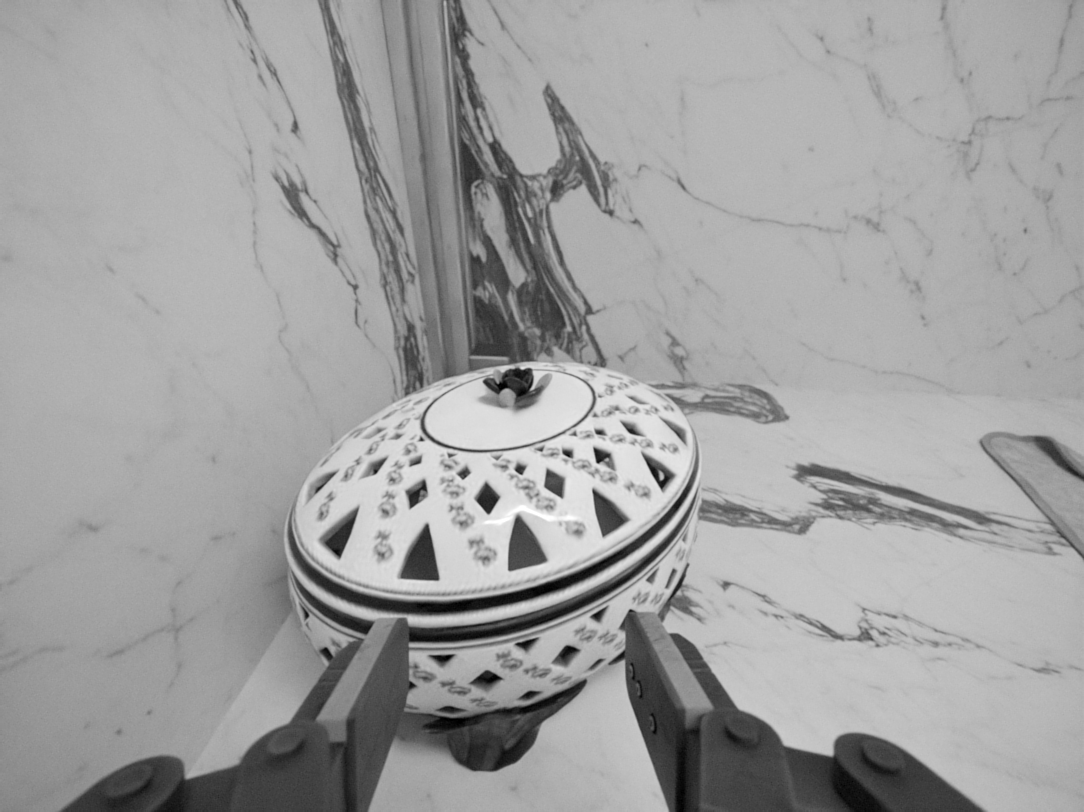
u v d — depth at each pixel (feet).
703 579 0.869
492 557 0.467
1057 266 1.253
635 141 1.214
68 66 0.427
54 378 0.429
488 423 0.589
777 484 1.102
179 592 0.579
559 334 1.524
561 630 0.495
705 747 0.227
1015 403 1.423
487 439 0.559
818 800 0.216
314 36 0.793
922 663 0.729
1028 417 1.353
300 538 0.515
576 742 0.637
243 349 0.666
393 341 1.190
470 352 1.488
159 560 0.549
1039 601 0.824
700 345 1.488
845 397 1.461
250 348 0.680
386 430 0.597
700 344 1.486
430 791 0.591
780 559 0.908
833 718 0.662
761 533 0.968
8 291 0.392
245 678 0.707
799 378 1.507
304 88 0.773
